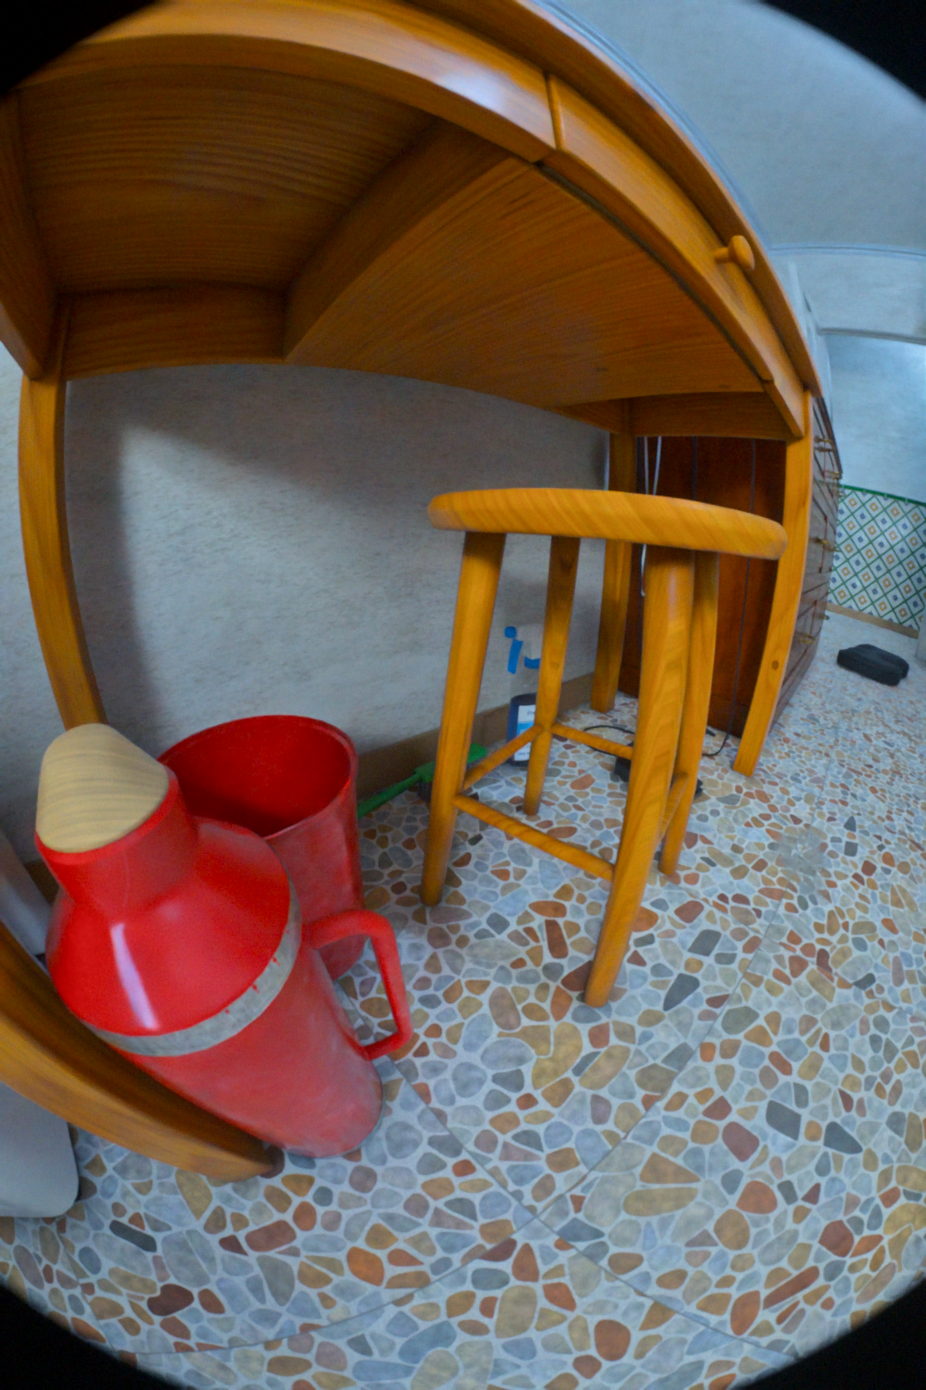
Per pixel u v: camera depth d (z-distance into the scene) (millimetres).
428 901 472
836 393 2008
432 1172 191
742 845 536
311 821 279
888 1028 199
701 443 731
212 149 81
